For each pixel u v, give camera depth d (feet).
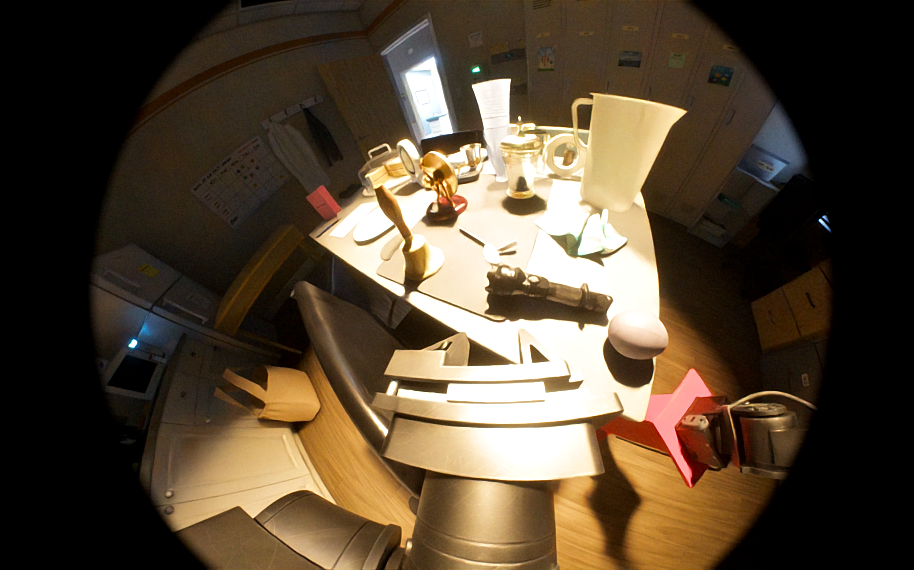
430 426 0.178
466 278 0.881
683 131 1.493
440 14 1.971
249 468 1.068
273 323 4.123
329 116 4.075
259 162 3.040
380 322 1.349
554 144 1.095
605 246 0.696
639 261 0.696
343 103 3.926
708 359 1.557
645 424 0.742
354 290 3.539
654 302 0.570
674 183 2.426
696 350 1.745
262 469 1.226
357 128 4.941
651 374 0.439
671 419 0.530
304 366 3.661
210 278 2.878
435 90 14.750
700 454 0.307
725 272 2.057
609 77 1.683
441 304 0.846
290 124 3.204
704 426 0.331
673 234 3.140
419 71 11.772
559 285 0.636
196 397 1.071
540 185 1.242
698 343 1.780
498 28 2.060
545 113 3.232
